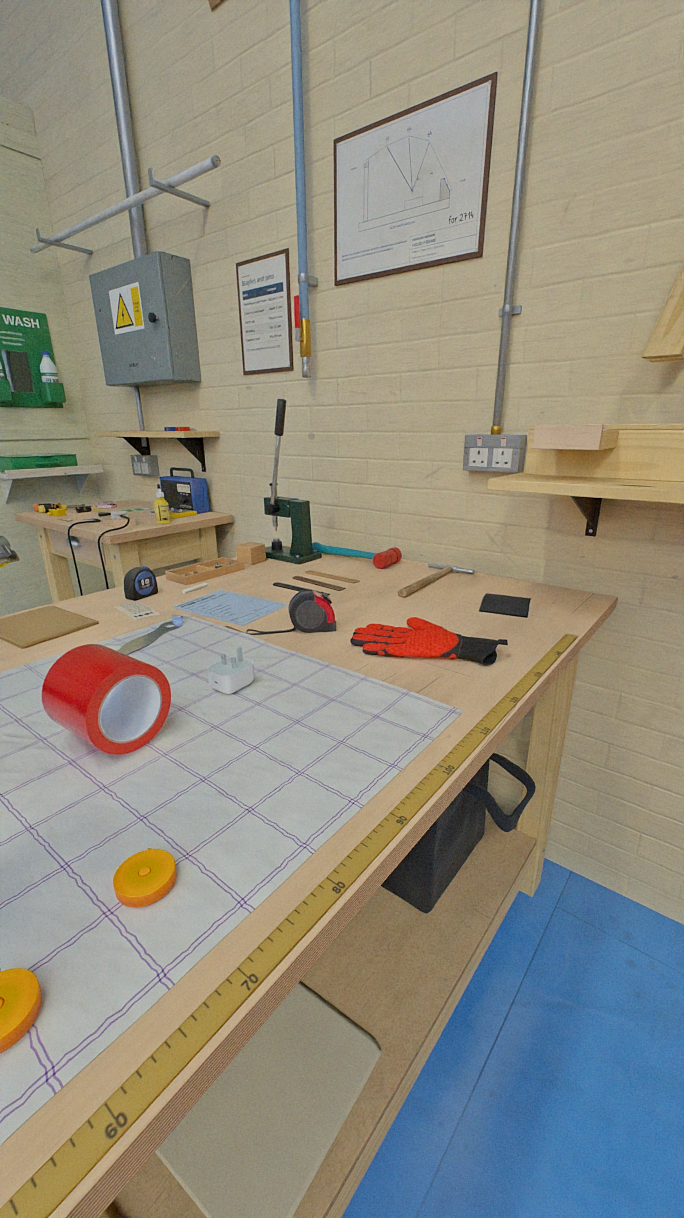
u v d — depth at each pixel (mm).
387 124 1221
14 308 2147
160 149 1692
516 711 703
